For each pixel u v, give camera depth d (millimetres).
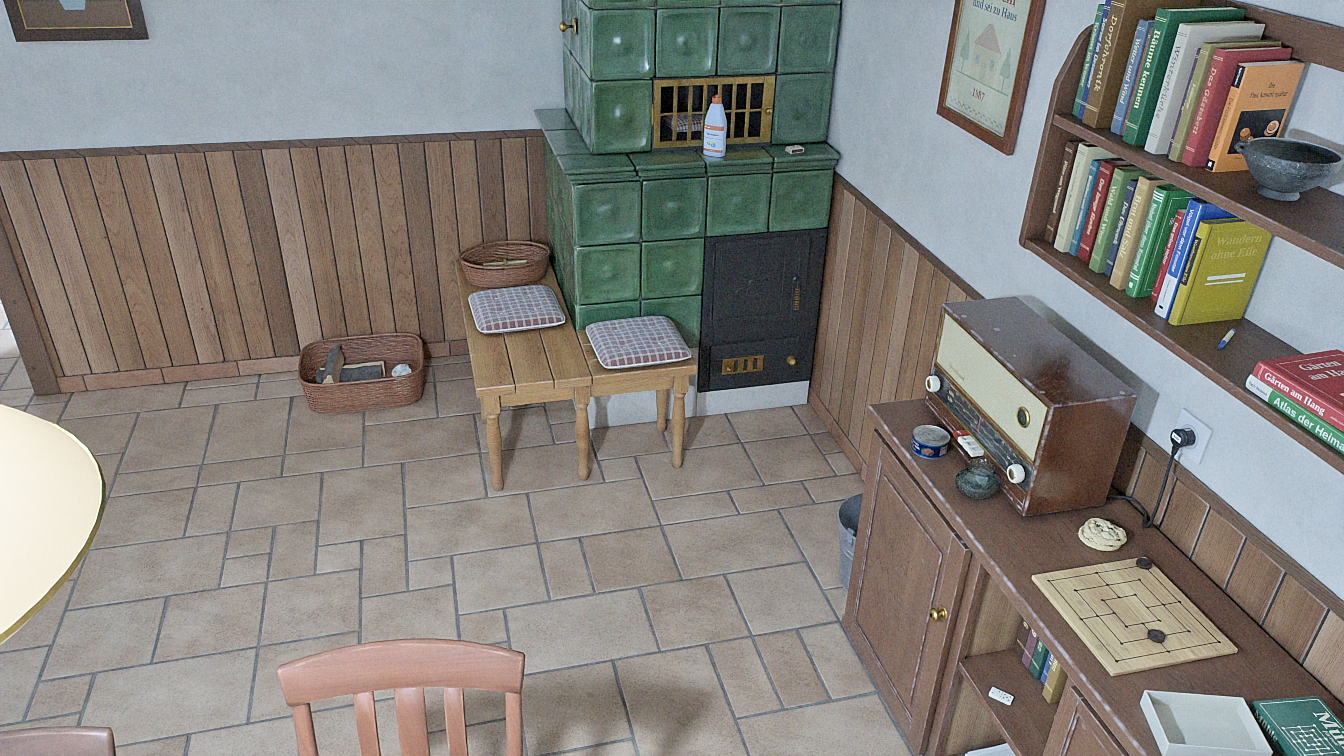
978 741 2466
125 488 3476
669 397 3887
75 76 3442
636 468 3657
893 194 3172
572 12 3509
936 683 2340
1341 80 1617
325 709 2680
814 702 2743
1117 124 1897
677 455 3634
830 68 3457
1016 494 2145
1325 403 1489
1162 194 1810
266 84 3602
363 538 3281
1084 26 2204
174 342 3996
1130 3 1818
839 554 3275
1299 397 1526
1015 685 2211
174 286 3883
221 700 2695
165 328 3959
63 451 754
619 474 3622
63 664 2791
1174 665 1791
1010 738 2087
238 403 3963
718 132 3377
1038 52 2372
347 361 4191
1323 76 1648
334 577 3117
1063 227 2078
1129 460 2201
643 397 3856
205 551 3207
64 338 3881
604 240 3466
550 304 3681
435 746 2584
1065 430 2024
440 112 3802
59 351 3902
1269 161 1561
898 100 3074
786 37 3370
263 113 3649
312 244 3933
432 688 2747
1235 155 1714
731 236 3584
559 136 3575
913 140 3008
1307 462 1757
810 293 3792
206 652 2840
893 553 2483
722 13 3269
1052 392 2022
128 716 2643
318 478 3554
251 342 4076
